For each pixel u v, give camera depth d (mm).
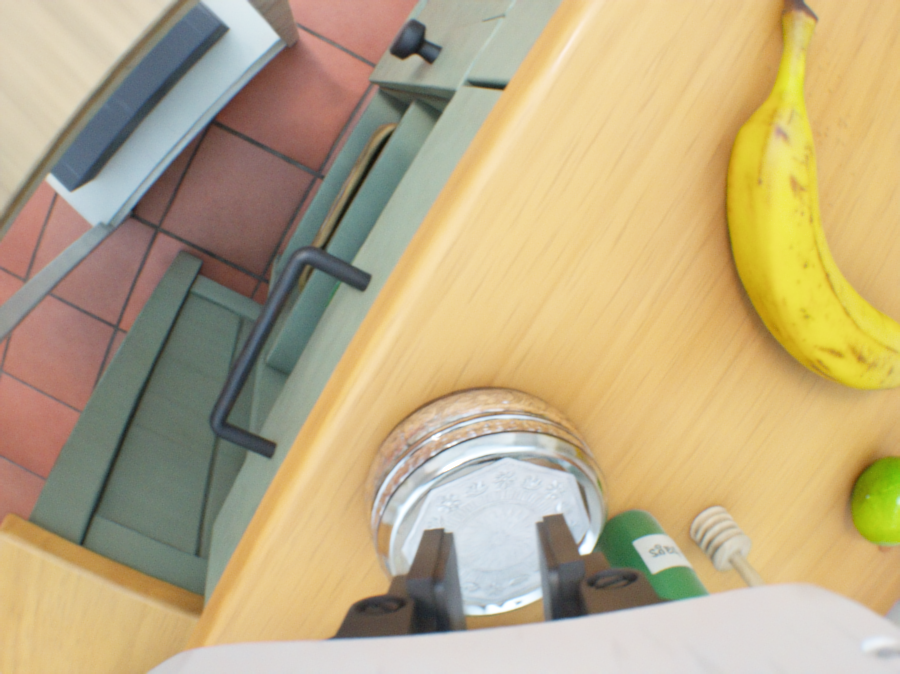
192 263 1005
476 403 211
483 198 201
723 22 191
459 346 219
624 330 230
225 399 334
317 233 969
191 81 800
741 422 260
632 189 209
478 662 68
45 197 941
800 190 186
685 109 201
